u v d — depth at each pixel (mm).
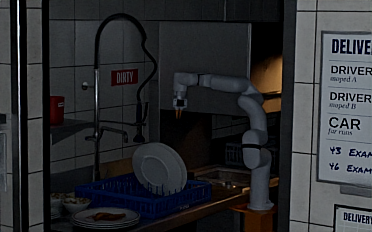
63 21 4179
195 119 5109
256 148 3999
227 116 5608
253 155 4015
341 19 2139
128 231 3610
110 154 4590
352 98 2121
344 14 2133
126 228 3705
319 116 2178
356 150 2129
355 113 2120
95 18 4382
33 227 2936
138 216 3759
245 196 4431
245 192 4443
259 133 4033
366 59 2089
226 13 5406
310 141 2225
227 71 4471
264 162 4065
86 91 4374
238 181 5164
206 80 4333
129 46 4646
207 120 5226
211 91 4541
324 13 2164
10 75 2833
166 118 4849
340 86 2136
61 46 4183
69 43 4231
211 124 5271
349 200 2179
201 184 4288
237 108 4460
